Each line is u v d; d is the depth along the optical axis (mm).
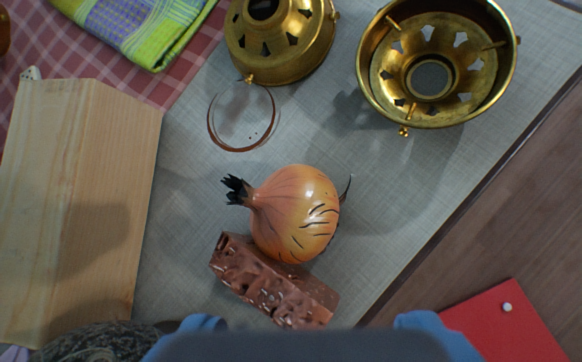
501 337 867
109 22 403
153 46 372
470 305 899
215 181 347
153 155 362
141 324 270
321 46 326
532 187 916
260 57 325
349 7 338
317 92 332
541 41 283
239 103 355
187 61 382
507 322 869
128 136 331
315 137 325
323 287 292
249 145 344
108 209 314
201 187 351
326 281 300
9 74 463
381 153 305
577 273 857
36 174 294
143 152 349
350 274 295
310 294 250
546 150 921
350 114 319
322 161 319
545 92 276
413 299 952
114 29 397
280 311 245
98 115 299
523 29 289
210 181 349
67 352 227
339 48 333
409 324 96
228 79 364
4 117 451
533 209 906
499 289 886
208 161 354
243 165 342
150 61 366
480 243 928
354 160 311
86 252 295
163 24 384
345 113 321
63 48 442
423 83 305
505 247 910
